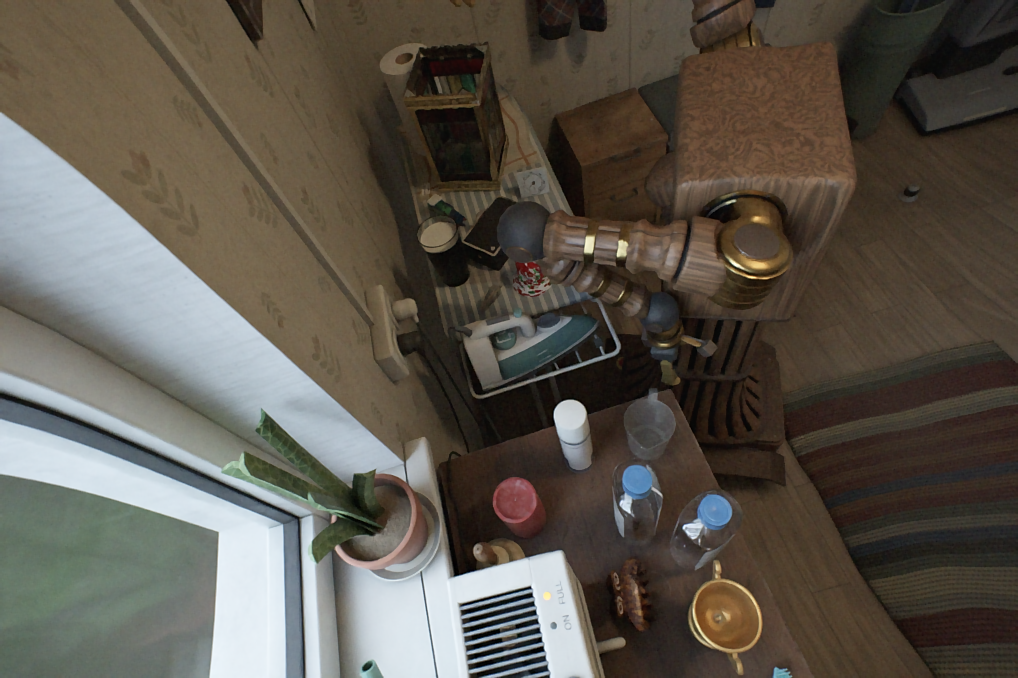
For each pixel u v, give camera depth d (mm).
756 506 1630
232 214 520
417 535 669
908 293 1886
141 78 443
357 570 750
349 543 685
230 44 668
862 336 1838
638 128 1932
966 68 2221
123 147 387
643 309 926
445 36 1741
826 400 1742
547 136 2151
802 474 1651
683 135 819
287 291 590
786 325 1913
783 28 2031
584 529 872
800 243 827
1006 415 1633
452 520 921
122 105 404
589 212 2112
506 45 1814
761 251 711
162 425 510
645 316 938
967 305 1827
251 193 581
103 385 457
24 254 374
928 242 1973
